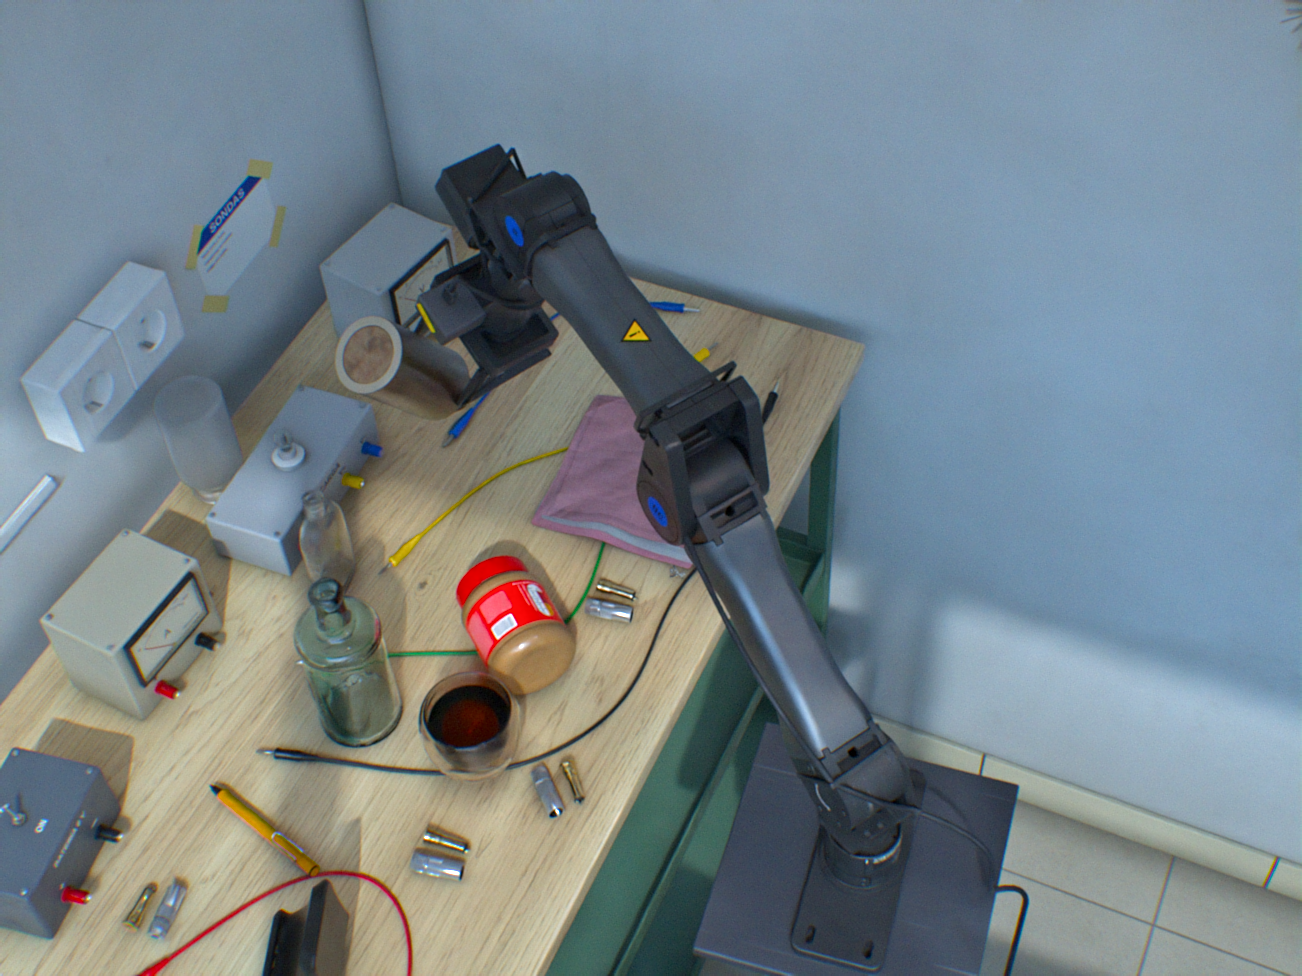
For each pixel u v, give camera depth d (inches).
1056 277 70.20
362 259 73.11
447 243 73.81
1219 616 80.50
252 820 60.66
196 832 61.04
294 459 68.39
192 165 67.92
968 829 59.22
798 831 59.46
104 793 60.08
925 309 74.54
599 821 60.60
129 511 70.95
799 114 69.84
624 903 73.61
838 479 85.17
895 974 56.04
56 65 59.19
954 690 93.70
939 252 71.90
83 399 64.38
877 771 54.54
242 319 74.43
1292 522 74.30
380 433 72.65
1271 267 65.41
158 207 66.73
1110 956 91.90
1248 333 68.09
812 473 79.77
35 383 62.10
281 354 78.21
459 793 61.56
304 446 69.20
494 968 57.31
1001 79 64.55
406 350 60.64
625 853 75.11
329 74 75.00
